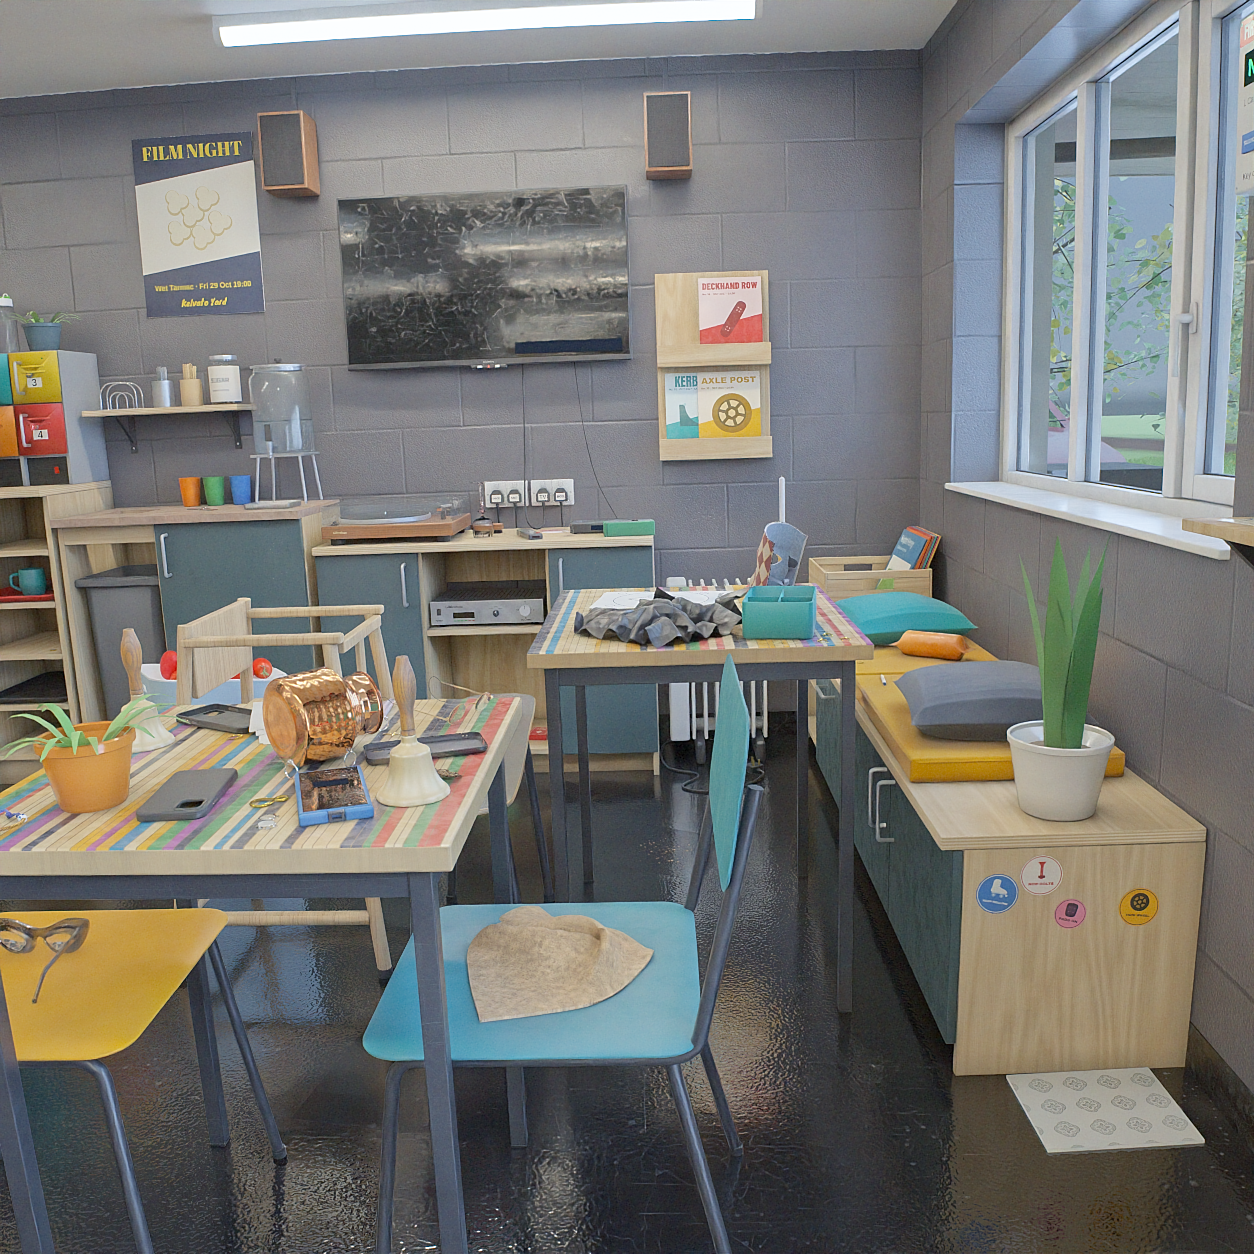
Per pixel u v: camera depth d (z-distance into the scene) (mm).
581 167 3588
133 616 3531
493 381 3730
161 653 3564
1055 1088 1823
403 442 3777
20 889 1131
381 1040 1251
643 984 1362
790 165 3570
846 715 1986
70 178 3630
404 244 3576
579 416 3745
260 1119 1821
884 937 2400
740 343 3613
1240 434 1651
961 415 3323
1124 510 2348
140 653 1427
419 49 3361
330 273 3673
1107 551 2180
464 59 3477
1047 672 1831
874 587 3774
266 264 3672
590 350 3627
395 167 3601
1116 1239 1480
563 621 2243
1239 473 1659
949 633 3003
